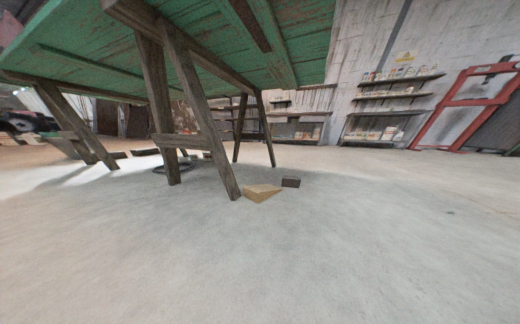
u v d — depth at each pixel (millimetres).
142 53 354
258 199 507
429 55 1916
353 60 2229
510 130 1746
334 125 2833
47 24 345
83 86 819
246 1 259
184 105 4076
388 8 1840
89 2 284
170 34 310
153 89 408
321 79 679
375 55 2108
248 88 732
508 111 1807
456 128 2191
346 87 2440
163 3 284
